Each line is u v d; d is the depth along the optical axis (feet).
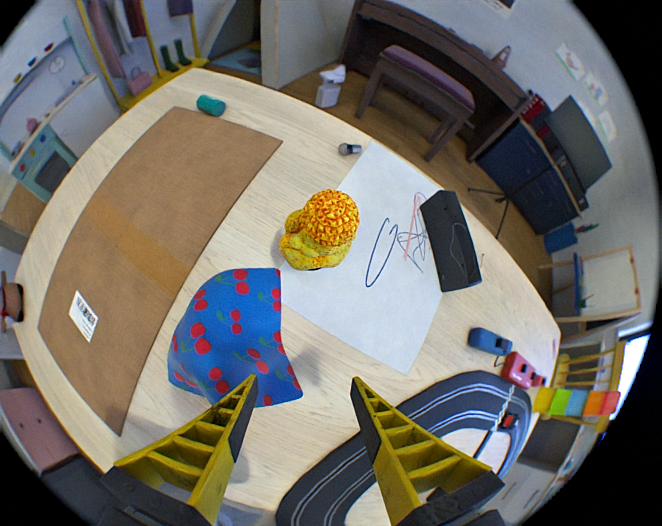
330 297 0.832
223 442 0.190
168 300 0.721
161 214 0.836
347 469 0.529
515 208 4.096
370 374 0.739
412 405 0.673
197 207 0.873
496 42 1.838
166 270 0.760
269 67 3.571
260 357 0.607
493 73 2.055
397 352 0.781
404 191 1.078
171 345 0.585
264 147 1.034
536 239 3.943
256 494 0.435
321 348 0.759
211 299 0.652
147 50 2.615
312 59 4.189
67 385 0.405
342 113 3.904
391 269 0.909
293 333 0.767
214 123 1.063
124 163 0.899
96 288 0.658
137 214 0.816
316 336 0.774
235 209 0.908
